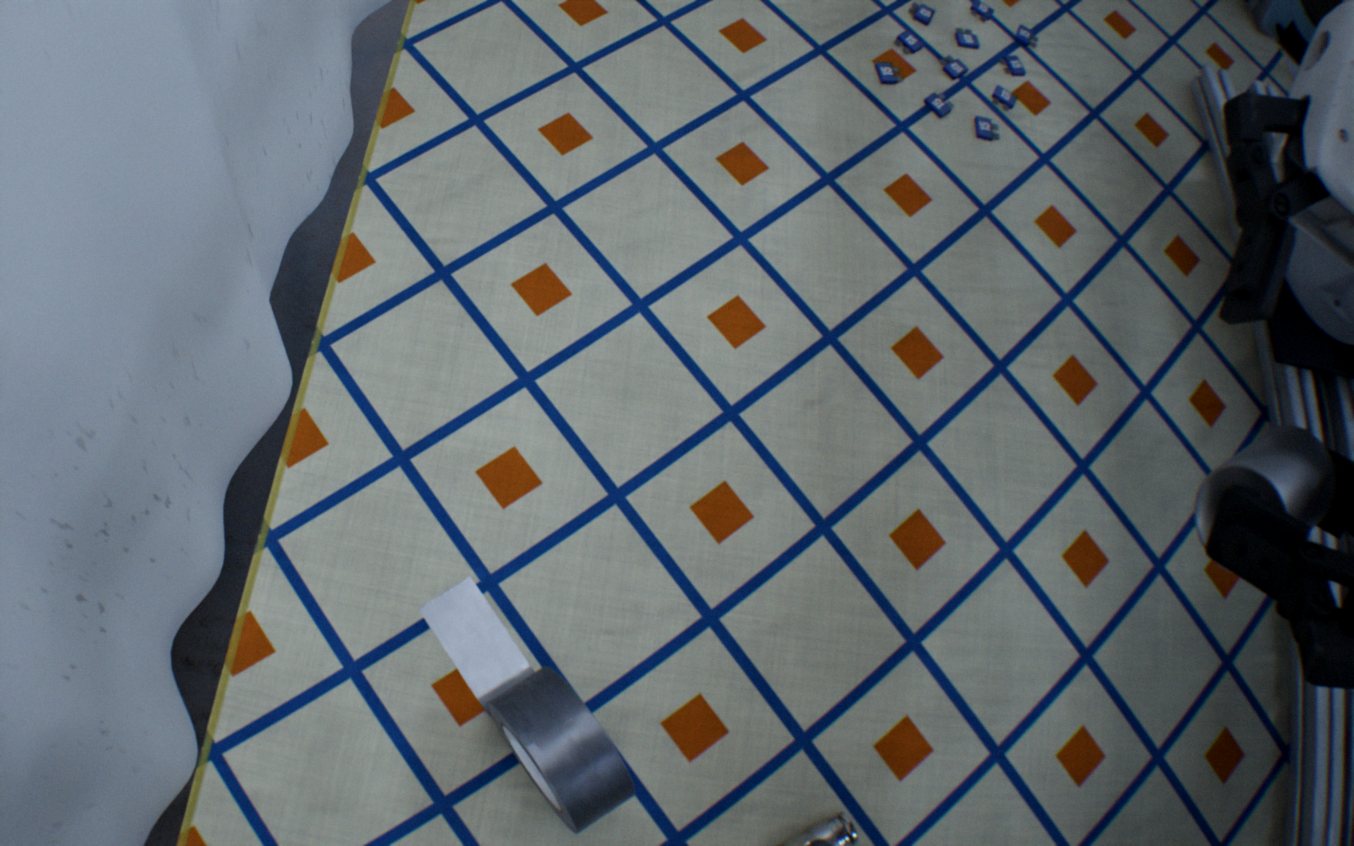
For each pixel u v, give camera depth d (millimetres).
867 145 640
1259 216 286
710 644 489
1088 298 571
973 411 540
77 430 325
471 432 557
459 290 601
